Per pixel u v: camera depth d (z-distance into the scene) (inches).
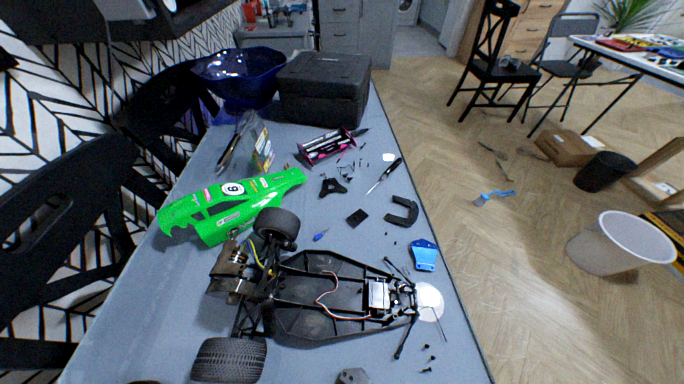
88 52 18.64
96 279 15.25
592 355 35.03
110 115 20.25
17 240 13.74
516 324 38.05
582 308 39.65
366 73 25.96
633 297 40.83
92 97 18.77
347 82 23.36
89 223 15.06
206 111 36.33
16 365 11.06
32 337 14.10
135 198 22.30
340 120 26.91
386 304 13.16
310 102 25.99
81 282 14.43
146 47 24.83
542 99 94.40
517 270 44.43
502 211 54.38
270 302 10.40
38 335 14.39
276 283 13.52
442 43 141.64
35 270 12.19
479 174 63.25
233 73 31.55
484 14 66.53
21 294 11.50
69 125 16.96
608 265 40.28
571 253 45.66
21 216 12.06
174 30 14.99
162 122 22.21
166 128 22.57
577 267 44.77
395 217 18.53
